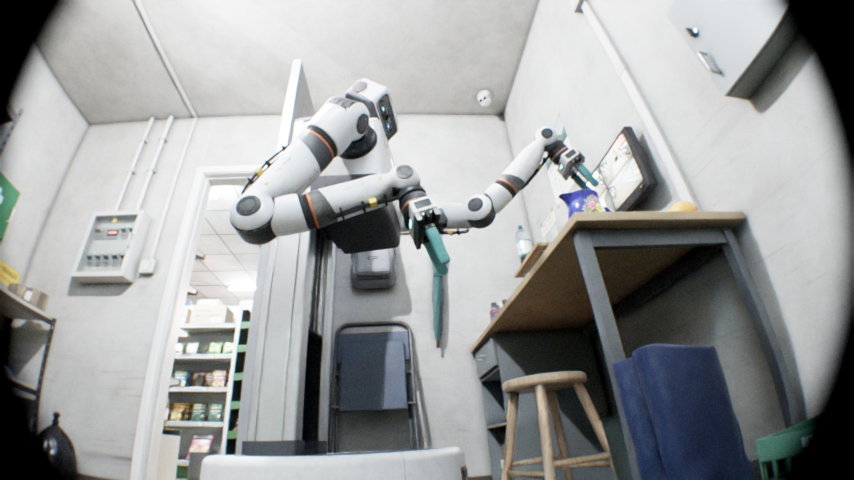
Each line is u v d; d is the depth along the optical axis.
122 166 2.573
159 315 2.068
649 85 1.313
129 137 2.710
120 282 2.141
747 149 0.923
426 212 0.701
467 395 2.003
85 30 2.061
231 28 2.239
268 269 0.905
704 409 0.481
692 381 0.500
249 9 2.147
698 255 1.052
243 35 2.292
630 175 1.348
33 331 1.946
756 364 0.899
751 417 0.899
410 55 2.533
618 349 0.777
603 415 1.584
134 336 2.009
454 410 1.962
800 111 0.749
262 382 0.780
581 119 1.828
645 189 1.269
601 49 1.608
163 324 2.048
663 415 0.503
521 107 2.643
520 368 1.664
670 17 1.057
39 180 2.241
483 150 2.861
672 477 0.477
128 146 2.666
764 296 0.883
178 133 2.753
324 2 2.163
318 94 2.761
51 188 2.364
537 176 2.402
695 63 1.081
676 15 1.031
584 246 0.895
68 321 2.006
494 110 3.013
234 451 3.696
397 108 2.933
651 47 1.280
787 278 0.815
